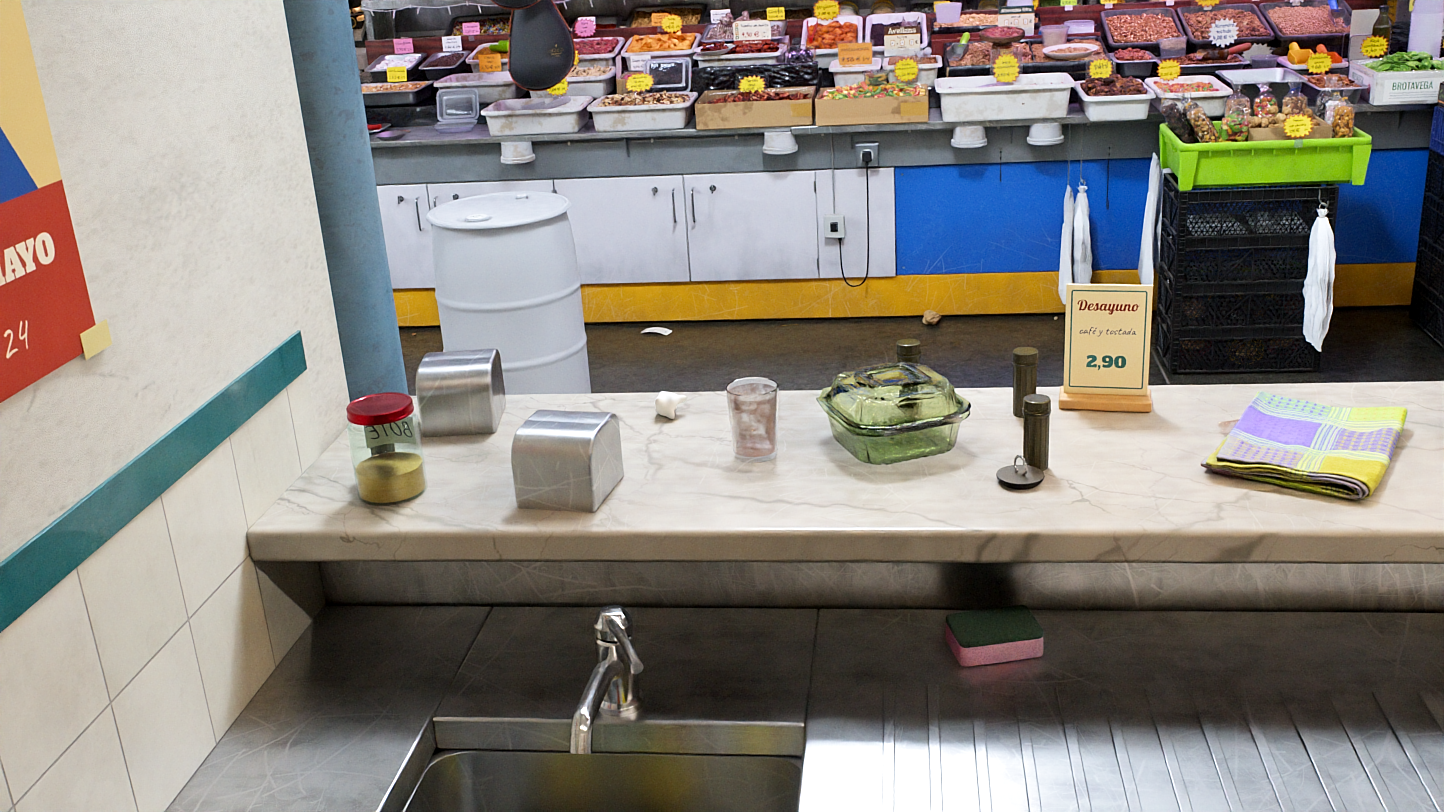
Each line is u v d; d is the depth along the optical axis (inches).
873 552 57.25
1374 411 63.31
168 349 54.85
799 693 58.86
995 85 205.49
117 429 51.26
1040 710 56.66
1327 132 177.55
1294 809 49.84
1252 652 59.73
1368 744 53.29
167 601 54.24
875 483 61.18
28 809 45.61
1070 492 59.15
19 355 45.48
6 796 44.52
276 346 64.18
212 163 58.52
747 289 221.10
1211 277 184.70
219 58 59.24
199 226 57.38
